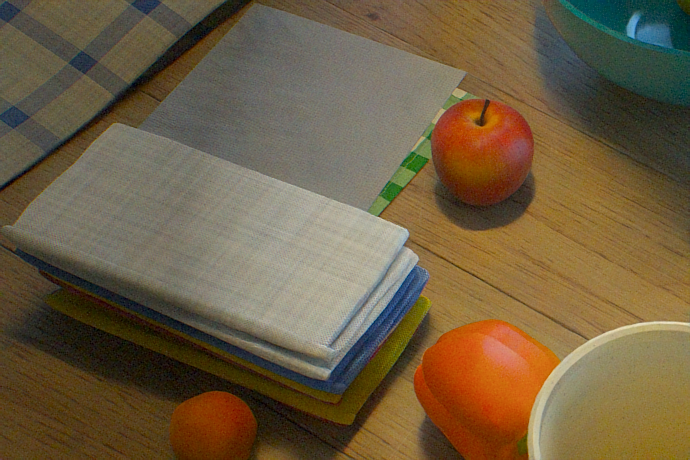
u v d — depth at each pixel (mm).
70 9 915
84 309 765
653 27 949
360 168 863
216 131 876
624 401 655
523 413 680
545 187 865
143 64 893
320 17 951
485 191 817
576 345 790
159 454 733
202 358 749
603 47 821
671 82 823
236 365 743
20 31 908
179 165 757
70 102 878
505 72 928
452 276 817
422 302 781
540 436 591
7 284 797
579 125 901
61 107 876
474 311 802
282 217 738
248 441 715
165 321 719
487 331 711
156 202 739
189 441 697
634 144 893
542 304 808
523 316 801
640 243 841
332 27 943
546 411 596
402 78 916
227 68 911
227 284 708
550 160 880
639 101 918
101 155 758
